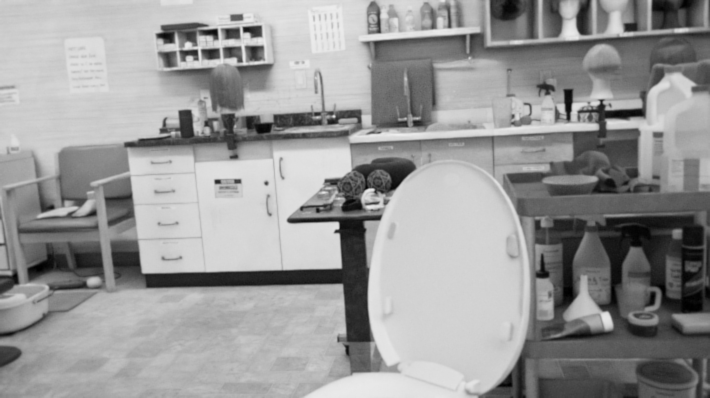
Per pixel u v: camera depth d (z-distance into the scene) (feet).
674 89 5.610
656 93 5.649
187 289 13.110
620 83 13.199
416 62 13.427
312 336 10.199
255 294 12.501
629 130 11.878
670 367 6.254
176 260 13.066
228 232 12.825
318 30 13.804
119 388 8.809
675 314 5.828
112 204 15.070
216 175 12.664
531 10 13.164
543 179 5.387
